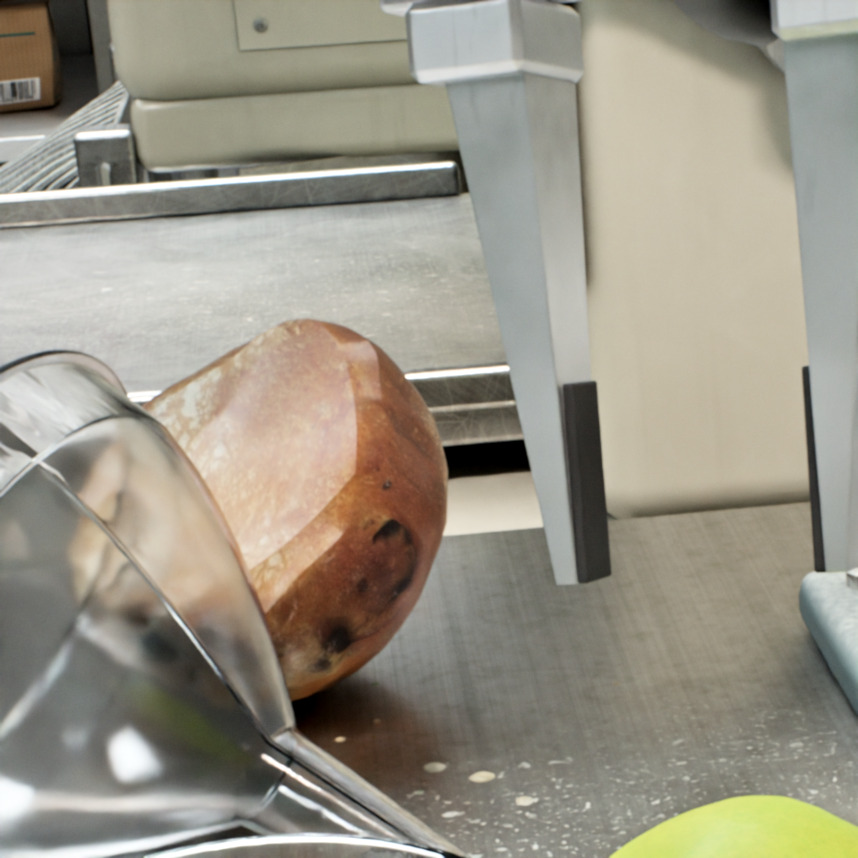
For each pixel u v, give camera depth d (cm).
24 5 341.3
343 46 153.5
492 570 74.2
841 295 39.2
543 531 77.2
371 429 62.7
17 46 338.1
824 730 62.0
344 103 155.3
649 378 87.7
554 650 67.9
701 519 77.5
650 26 83.5
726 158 85.3
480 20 39.8
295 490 62.4
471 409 94.0
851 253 39.0
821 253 39.1
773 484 89.7
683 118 84.7
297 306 110.7
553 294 41.0
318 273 116.5
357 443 62.2
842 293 39.2
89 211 129.8
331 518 61.5
